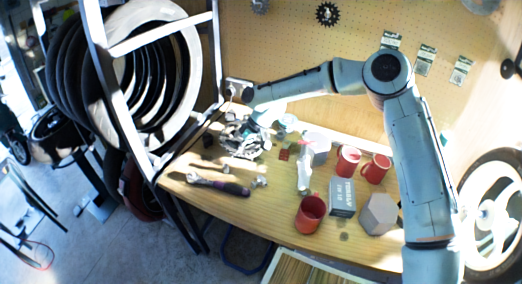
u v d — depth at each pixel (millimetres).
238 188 661
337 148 867
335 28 683
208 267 1203
